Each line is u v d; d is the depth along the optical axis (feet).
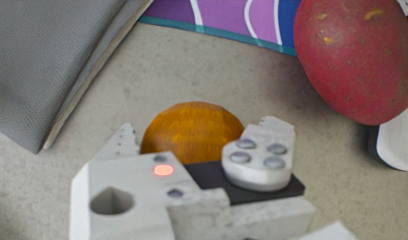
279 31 0.626
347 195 0.688
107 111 0.614
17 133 0.543
